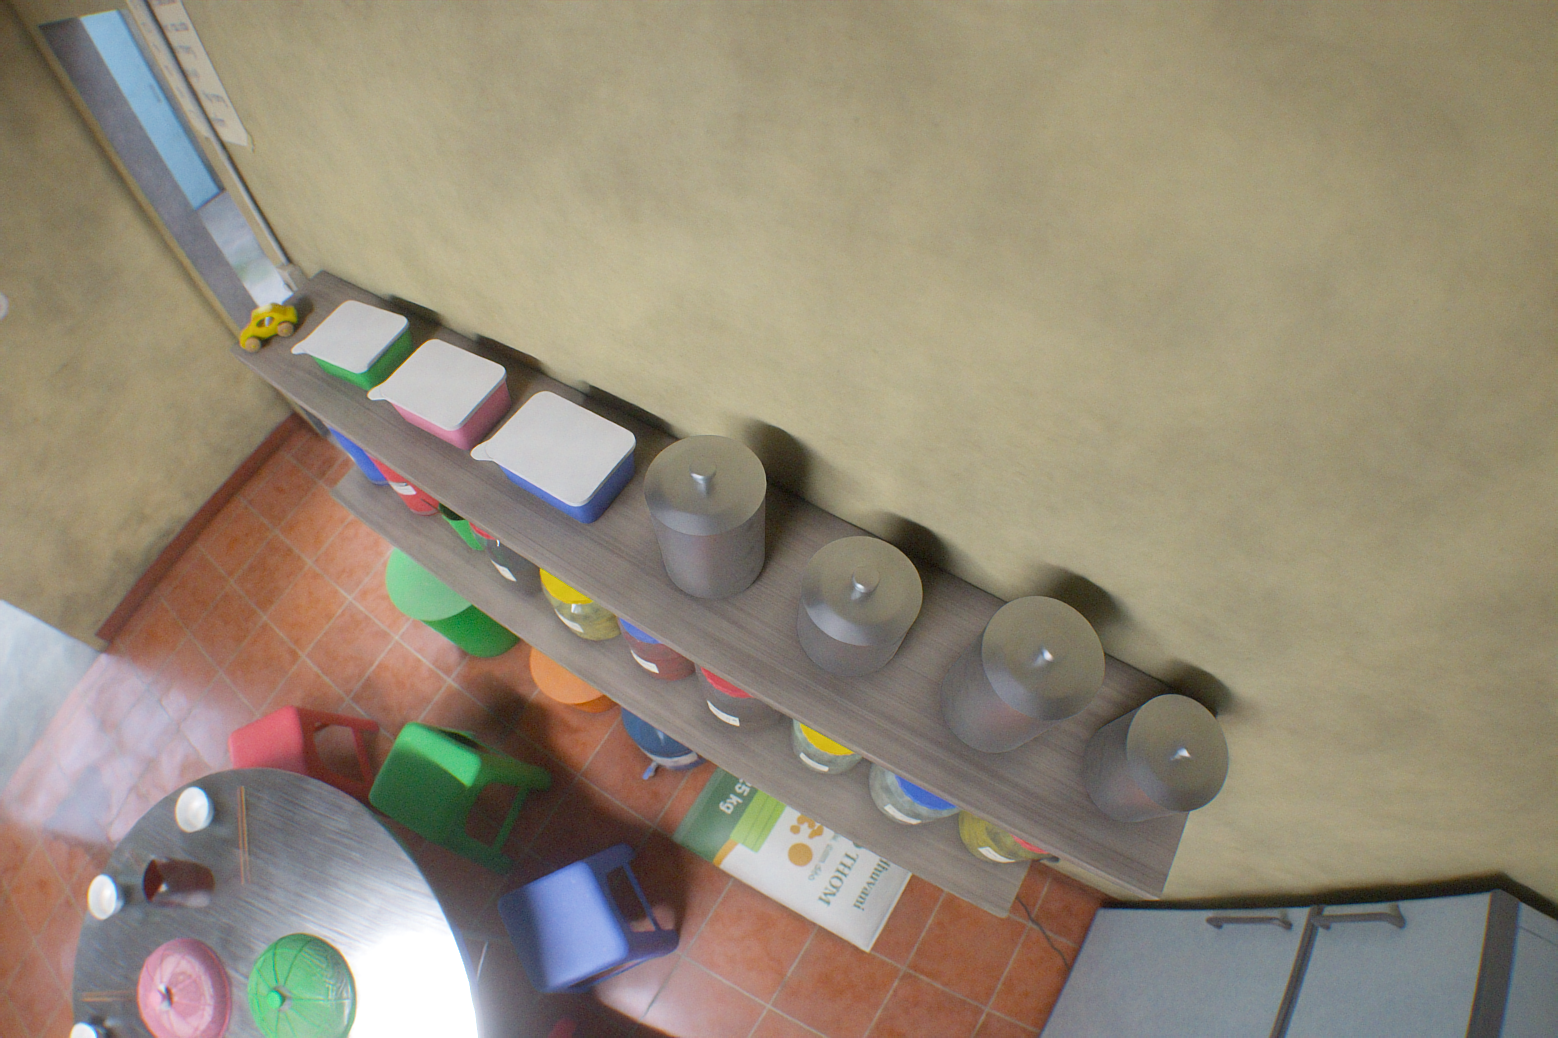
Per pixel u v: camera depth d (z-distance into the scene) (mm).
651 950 1572
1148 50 285
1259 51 250
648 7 417
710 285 647
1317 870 910
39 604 1823
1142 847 650
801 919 1831
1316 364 363
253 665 2186
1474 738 486
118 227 1614
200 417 2271
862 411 681
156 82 3160
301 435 2760
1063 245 416
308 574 2394
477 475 899
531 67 516
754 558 761
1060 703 566
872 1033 1650
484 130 615
